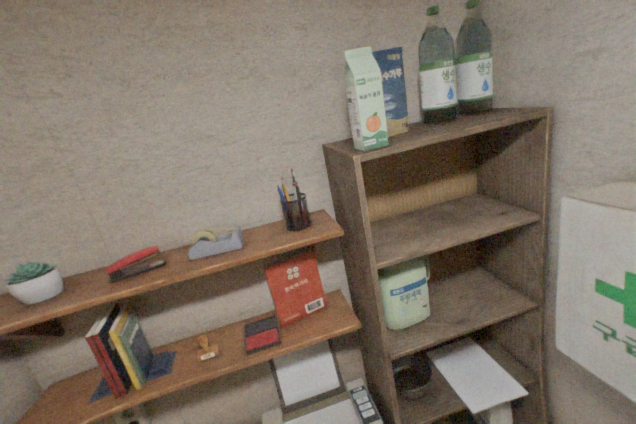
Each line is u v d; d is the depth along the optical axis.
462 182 1.245
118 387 0.961
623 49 0.779
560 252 0.841
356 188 0.840
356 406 1.172
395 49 0.929
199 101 0.972
